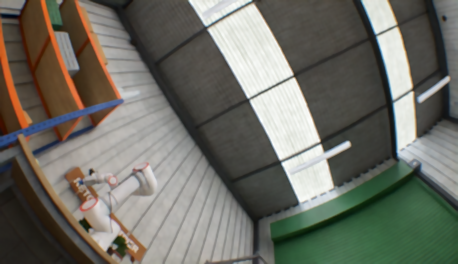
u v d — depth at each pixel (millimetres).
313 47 2673
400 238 1588
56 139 1064
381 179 2650
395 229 1782
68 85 928
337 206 2893
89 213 652
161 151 2357
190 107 3372
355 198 2755
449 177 1528
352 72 2696
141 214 1553
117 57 2223
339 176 3563
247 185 3915
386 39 2300
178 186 2327
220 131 3499
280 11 2517
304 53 2743
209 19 2721
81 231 510
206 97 3264
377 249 1745
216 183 3399
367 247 1901
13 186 567
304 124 3216
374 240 1917
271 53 2823
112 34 2279
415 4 1793
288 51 2764
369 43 2429
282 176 3723
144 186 1040
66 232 468
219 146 3609
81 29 1208
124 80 2231
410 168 2274
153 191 1079
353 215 2646
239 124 3381
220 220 2829
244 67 2973
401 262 1277
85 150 1304
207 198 2797
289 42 2711
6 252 369
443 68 1982
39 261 529
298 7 2443
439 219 1238
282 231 3170
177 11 2714
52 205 470
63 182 974
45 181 465
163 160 2297
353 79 2749
